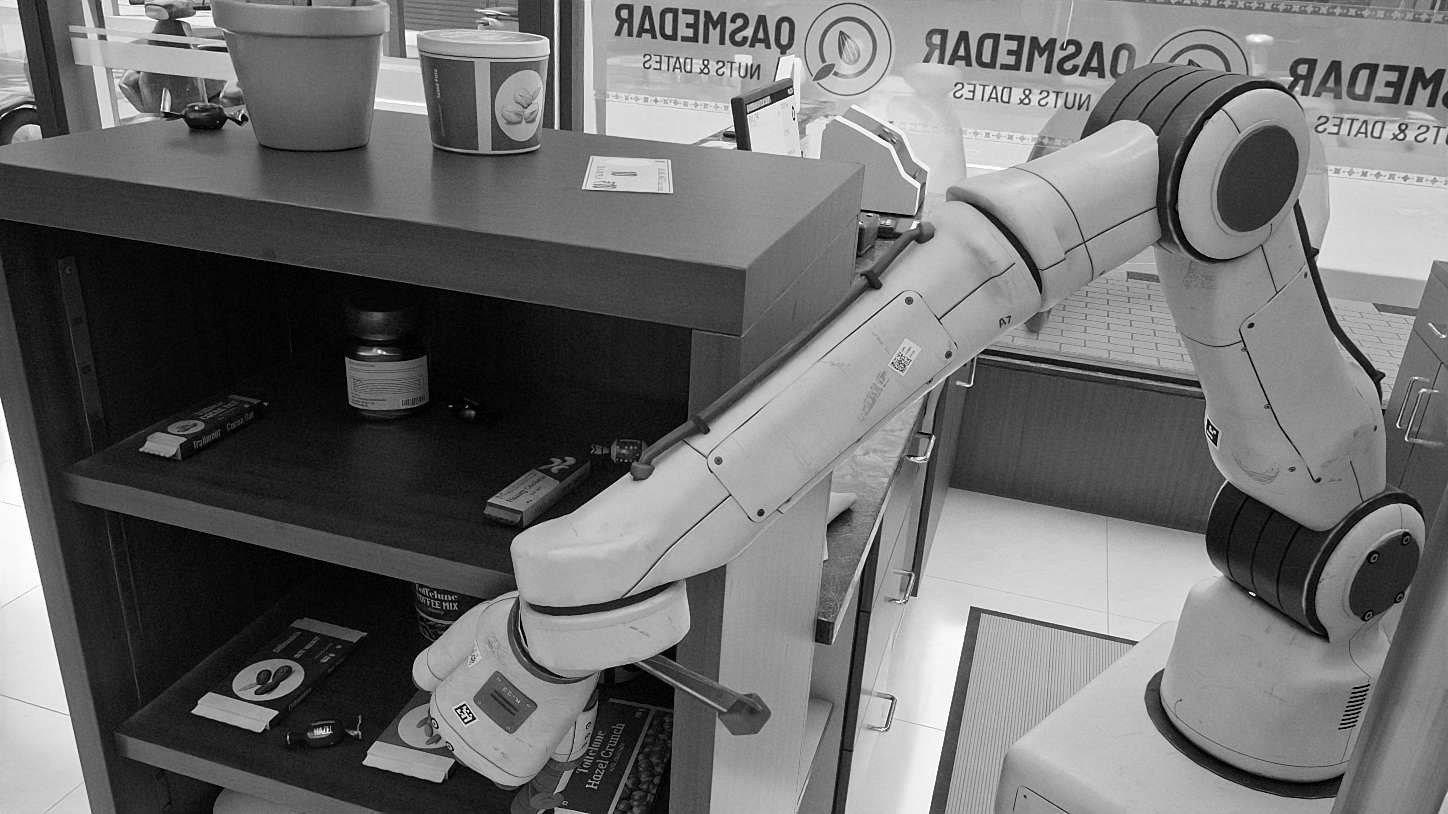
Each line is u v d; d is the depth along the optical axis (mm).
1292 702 809
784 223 704
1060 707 915
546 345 1056
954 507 3296
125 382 896
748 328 635
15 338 794
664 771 926
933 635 2674
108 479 840
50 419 832
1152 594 2904
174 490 830
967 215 575
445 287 667
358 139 846
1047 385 3207
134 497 833
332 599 1148
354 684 1023
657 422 996
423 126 958
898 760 2255
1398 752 648
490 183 764
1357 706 812
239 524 810
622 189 766
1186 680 875
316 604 1138
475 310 1066
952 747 2296
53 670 2367
